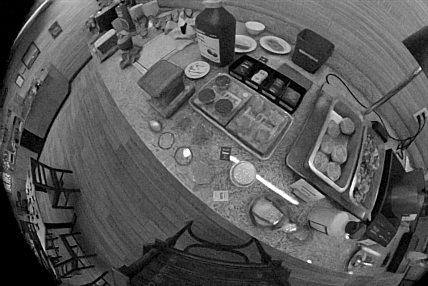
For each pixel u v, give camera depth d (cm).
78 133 124.6
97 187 102.4
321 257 27.0
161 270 26.8
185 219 104.9
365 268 19.4
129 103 45.6
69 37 96.8
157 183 115.6
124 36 51.0
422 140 29.8
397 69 29.9
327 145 37.5
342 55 51.2
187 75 49.8
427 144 25.9
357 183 35.0
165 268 28.4
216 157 40.0
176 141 41.1
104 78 51.4
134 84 49.4
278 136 43.1
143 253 38.7
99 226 82.2
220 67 53.7
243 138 39.4
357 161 34.9
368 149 37.5
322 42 50.2
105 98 150.3
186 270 32.2
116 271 13.0
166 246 43.0
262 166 39.6
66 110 138.1
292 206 35.1
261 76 50.4
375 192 28.9
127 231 89.7
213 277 31.7
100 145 123.1
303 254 28.3
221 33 37.8
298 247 29.5
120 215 95.7
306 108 48.3
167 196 111.9
